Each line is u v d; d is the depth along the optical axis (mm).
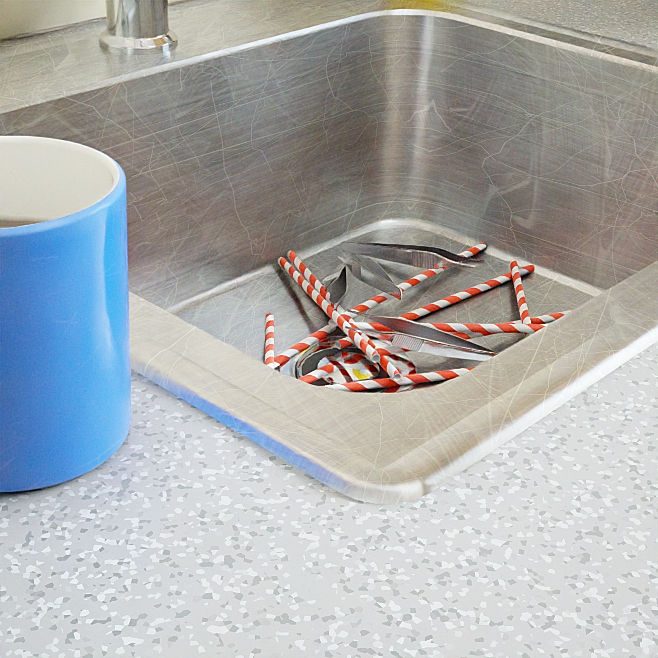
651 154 845
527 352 483
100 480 404
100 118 767
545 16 941
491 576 369
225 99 840
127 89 776
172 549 375
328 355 809
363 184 977
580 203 896
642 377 474
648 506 402
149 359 465
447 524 390
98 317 380
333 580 365
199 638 342
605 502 403
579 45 866
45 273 358
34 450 386
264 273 916
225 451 421
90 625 345
